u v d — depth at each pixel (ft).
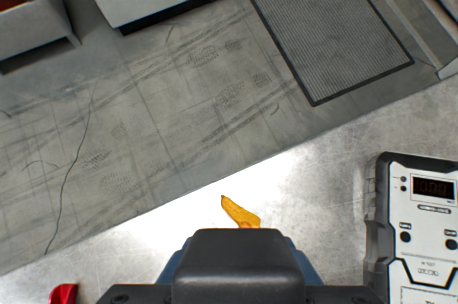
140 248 0.753
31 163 3.807
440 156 0.796
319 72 4.035
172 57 4.198
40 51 4.298
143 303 0.226
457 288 0.634
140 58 4.210
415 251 0.658
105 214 3.593
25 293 0.731
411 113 0.834
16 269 0.749
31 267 0.748
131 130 3.898
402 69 4.028
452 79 0.860
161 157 3.778
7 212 3.638
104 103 4.024
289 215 0.764
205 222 0.766
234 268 0.164
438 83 0.859
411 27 4.208
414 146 0.806
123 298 0.232
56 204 3.647
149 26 4.363
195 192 0.789
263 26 4.300
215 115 3.921
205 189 0.791
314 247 0.740
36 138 3.908
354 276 0.718
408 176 0.706
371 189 0.730
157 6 3.919
